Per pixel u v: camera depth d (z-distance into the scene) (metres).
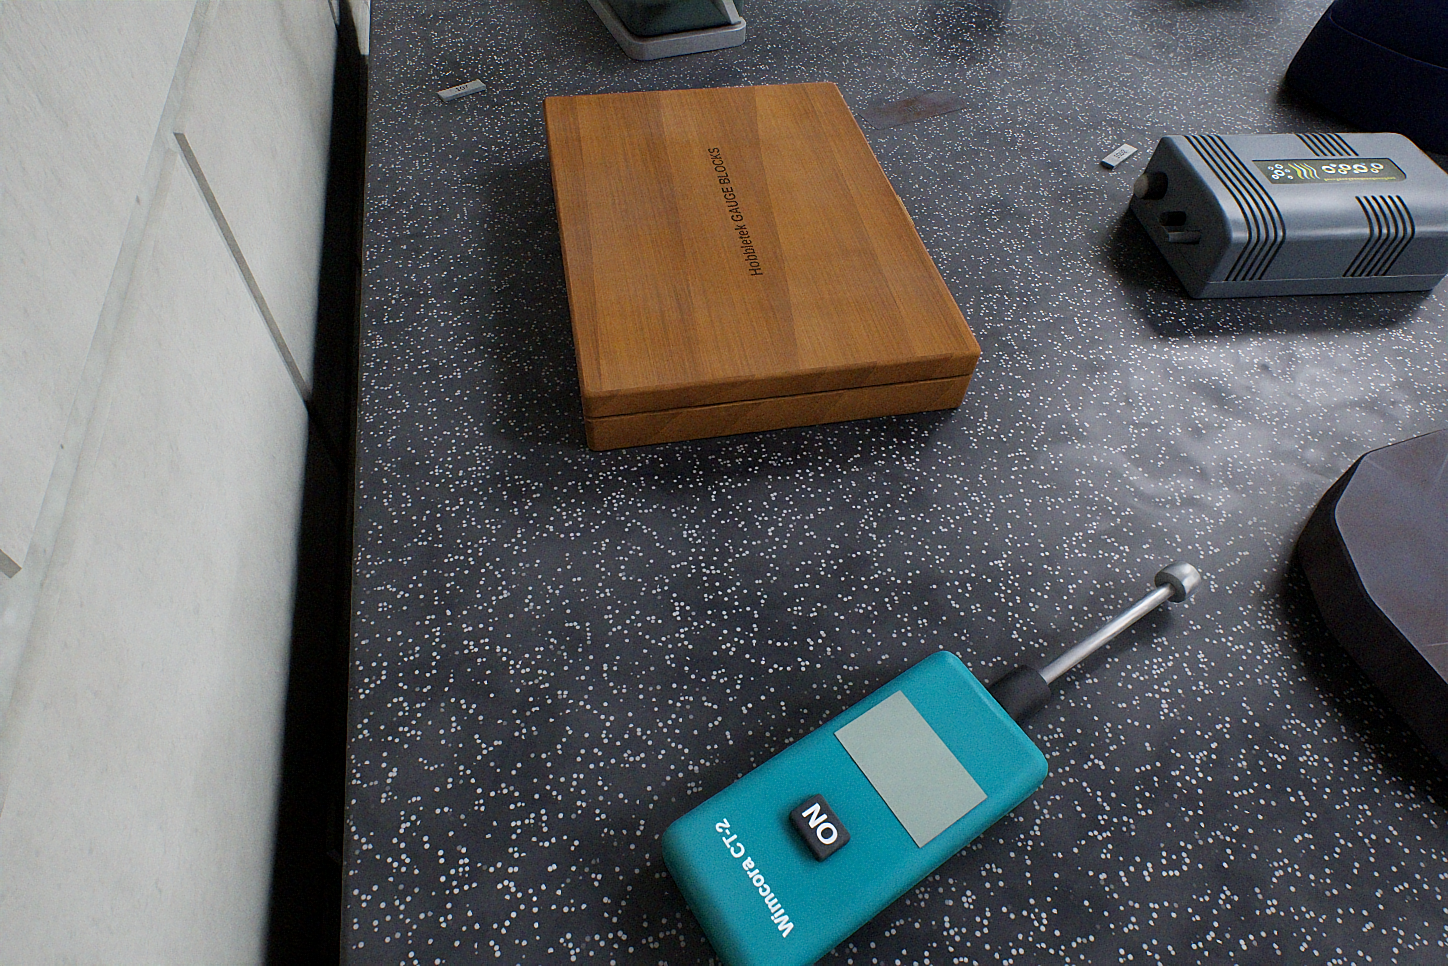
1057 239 0.490
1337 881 0.279
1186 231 0.461
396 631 0.317
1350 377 0.430
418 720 0.297
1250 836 0.286
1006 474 0.379
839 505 0.364
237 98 0.388
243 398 0.336
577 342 0.366
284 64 0.481
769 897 0.245
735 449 0.380
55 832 0.184
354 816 0.276
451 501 0.355
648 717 0.302
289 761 0.324
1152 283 0.469
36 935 0.173
